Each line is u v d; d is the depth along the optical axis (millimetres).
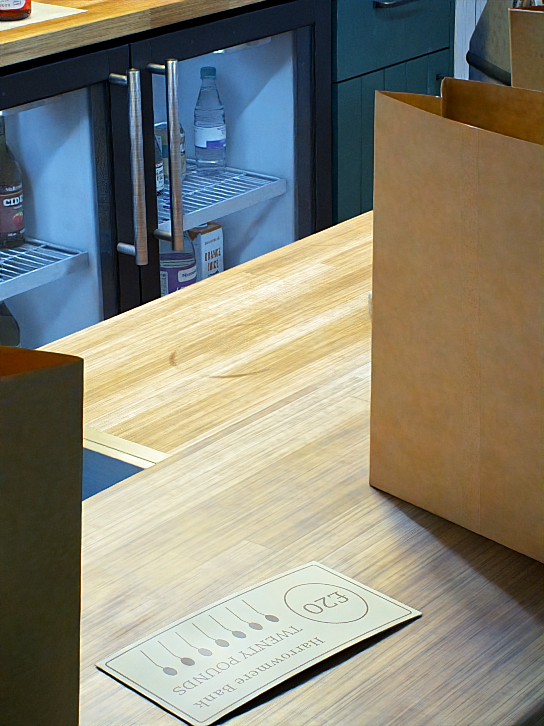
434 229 888
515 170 833
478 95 915
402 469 958
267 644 822
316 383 1116
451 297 892
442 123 861
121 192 3124
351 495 971
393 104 892
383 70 3675
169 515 952
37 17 3001
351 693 790
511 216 844
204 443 1036
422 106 898
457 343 899
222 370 1558
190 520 947
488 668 807
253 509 957
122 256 3164
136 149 3043
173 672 804
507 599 864
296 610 851
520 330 862
